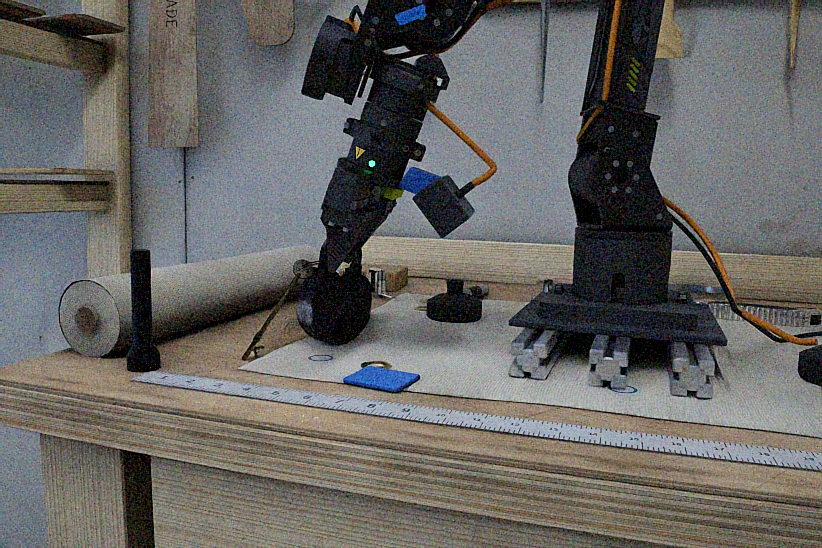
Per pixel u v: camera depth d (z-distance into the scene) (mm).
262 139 1233
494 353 611
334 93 578
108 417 461
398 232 1170
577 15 1037
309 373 529
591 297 613
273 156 1230
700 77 992
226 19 1229
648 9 578
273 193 1238
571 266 1063
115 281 569
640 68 584
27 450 1519
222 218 1279
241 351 598
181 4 1184
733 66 975
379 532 418
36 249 1438
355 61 556
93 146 1308
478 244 1106
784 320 771
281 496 438
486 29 1083
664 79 1008
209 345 617
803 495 327
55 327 1446
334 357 582
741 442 400
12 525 1567
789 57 950
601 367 506
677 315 559
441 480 387
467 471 382
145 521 531
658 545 364
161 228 1326
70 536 529
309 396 470
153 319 590
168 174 1307
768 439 405
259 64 1218
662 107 1013
